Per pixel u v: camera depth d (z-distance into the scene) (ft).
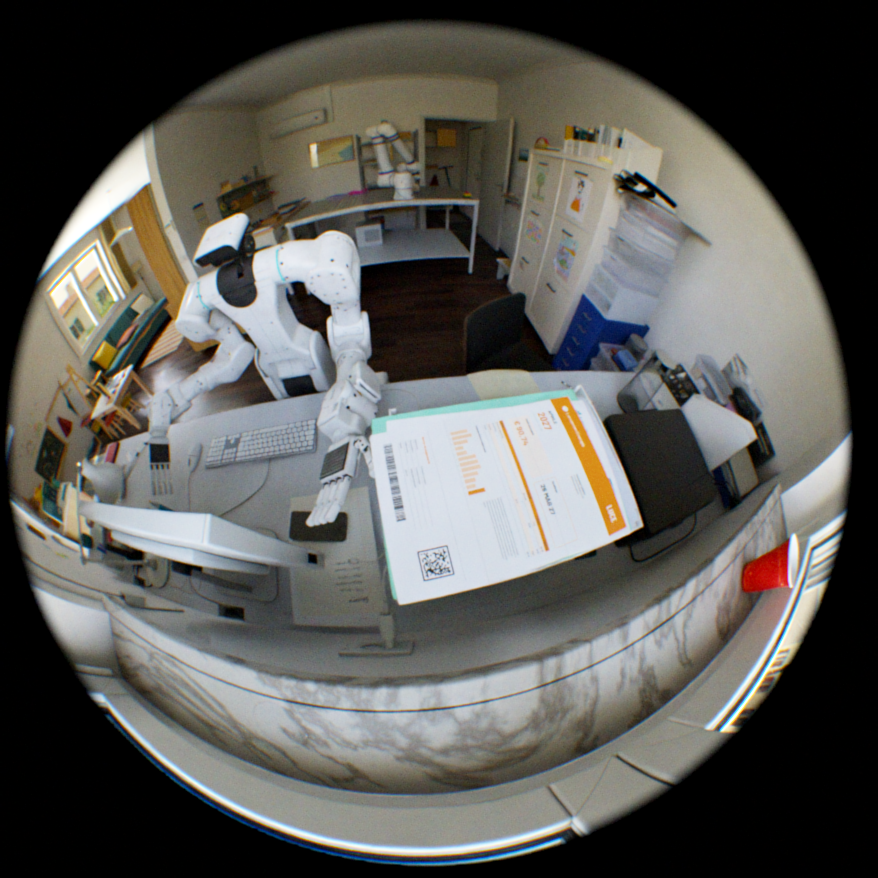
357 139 5.419
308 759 0.313
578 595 1.612
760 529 0.562
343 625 1.532
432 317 7.117
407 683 0.520
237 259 1.345
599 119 1.572
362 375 1.799
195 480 2.108
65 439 3.214
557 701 0.444
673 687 0.342
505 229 8.496
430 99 4.190
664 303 3.257
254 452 2.233
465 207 13.442
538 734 0.384
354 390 1.698
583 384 2.668
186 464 2.197
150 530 0.599
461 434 1.110
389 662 0.926
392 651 1.034
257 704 0.408
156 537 0.629
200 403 5.833
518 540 0.895
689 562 1.002
